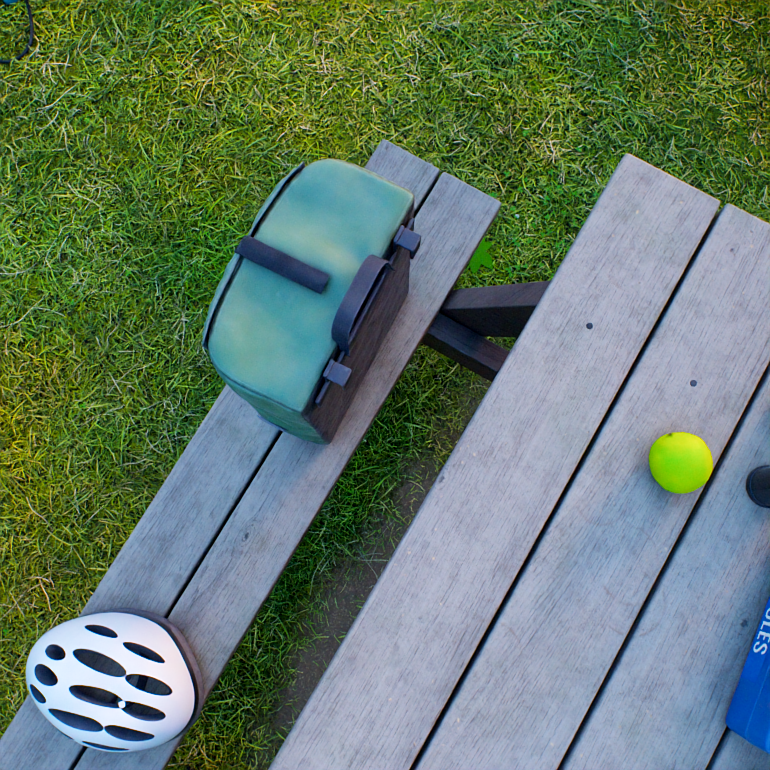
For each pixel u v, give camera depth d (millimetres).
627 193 895
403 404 1605
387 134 1710
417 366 1619
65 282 1657
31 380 1630
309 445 1151
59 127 1712
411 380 1614
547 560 823
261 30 1765
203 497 1141
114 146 1713
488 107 1720
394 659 808
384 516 1564
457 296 1188
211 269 1666
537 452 844
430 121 1717
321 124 1721
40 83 1726
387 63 1744
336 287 811
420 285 1192
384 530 1559
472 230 1206
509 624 812
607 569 820
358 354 984
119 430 1595
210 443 1155
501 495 836
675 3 1745
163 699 989
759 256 878
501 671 804
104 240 1670
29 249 1673
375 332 1036
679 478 780
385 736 795
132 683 1096
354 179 838
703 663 801
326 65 1742
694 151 1691
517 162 1693
